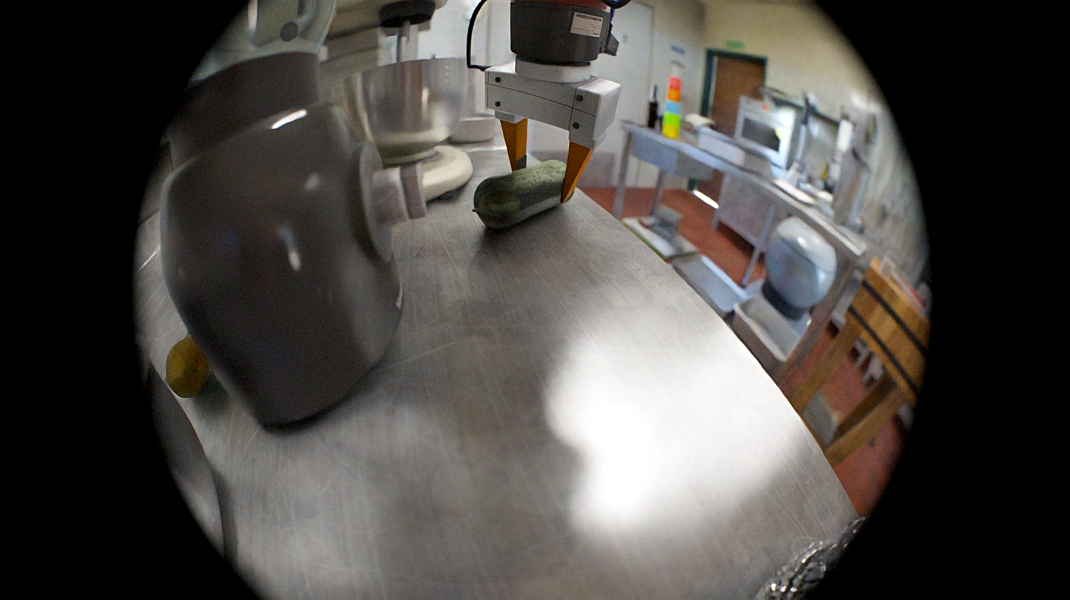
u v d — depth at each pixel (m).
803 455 0.106
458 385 0.160
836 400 0.961
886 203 0.875
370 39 0.443
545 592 0.075
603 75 2.334
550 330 0.197
